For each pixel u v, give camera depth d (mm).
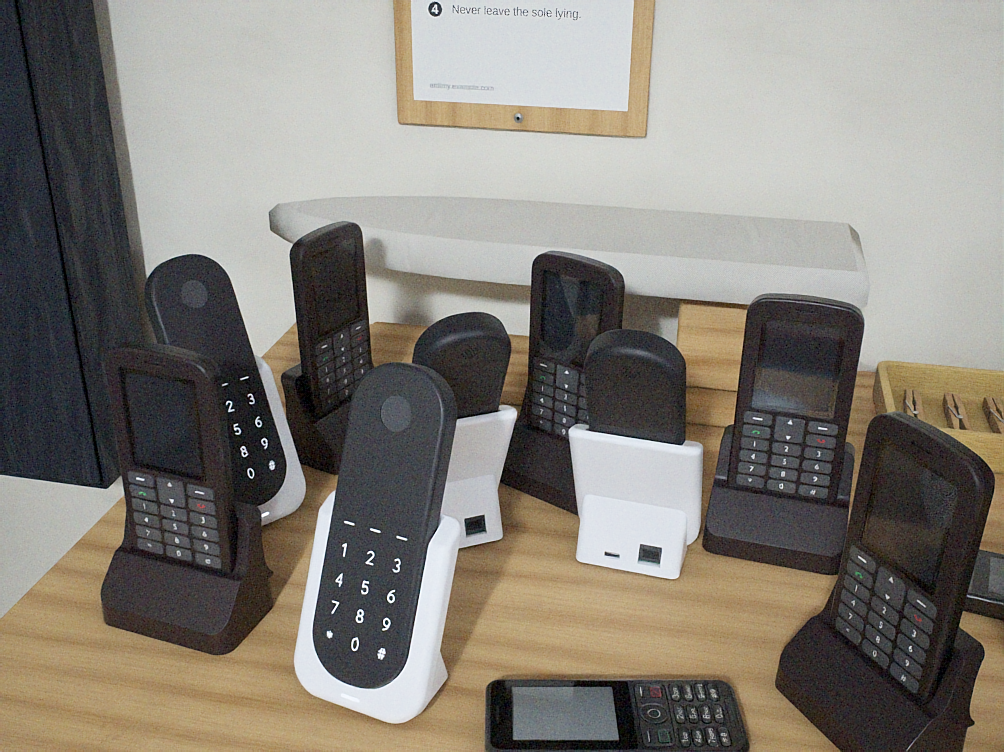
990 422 786
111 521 681
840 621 531
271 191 934
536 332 693
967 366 867
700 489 614
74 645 576
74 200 869
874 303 861
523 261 765
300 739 517
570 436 602
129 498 580
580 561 643
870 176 820
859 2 770
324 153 908
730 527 647
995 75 771
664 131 839
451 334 559
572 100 836
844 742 507
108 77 921
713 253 749
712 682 534
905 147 805
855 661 519
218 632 563
